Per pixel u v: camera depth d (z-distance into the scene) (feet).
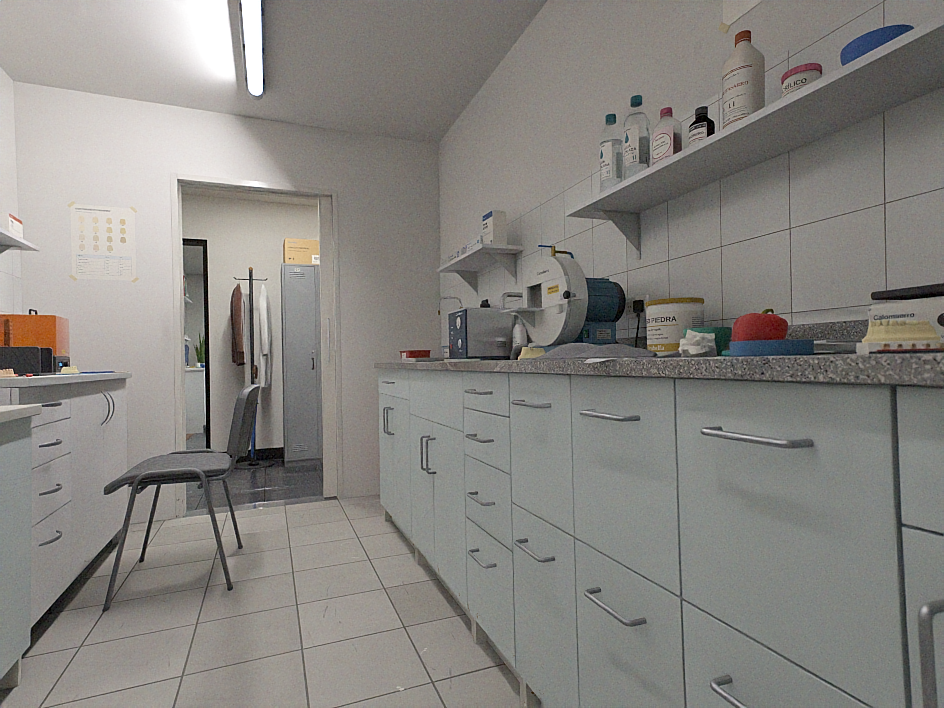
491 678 4.941
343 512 10.457
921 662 1.605
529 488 4.191
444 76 9.534
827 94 3.265
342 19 7.942
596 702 3.387
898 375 1.682
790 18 4.168
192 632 5.946
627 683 3.090
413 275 12.180
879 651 1.828
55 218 9.777
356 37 8.374
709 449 2.480
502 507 4.683
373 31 8.231
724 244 4.719
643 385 2.901
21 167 9.620
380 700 4.665
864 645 1.871
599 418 3.290
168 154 10.440
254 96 9.673
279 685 4.924
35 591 5.599
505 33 8.342
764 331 2.836
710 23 4.888
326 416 11.602
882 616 1.815
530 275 5.870
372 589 6.900
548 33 7.604
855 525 1.884
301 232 16.958
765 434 2.204
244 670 5.181
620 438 3.098
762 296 4.371
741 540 2.327
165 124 10.433
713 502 2.465
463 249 9.434
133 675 5.178
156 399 10.288
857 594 1.886
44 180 9.733
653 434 2.834
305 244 15.766
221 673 5.147
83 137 9.955
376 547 8.444
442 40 8.485
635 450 2.974
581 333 5.497
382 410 9.542
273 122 11.145
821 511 1.994
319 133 11.478
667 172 4.525
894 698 1.792
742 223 4.543
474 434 5.223
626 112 6.001
